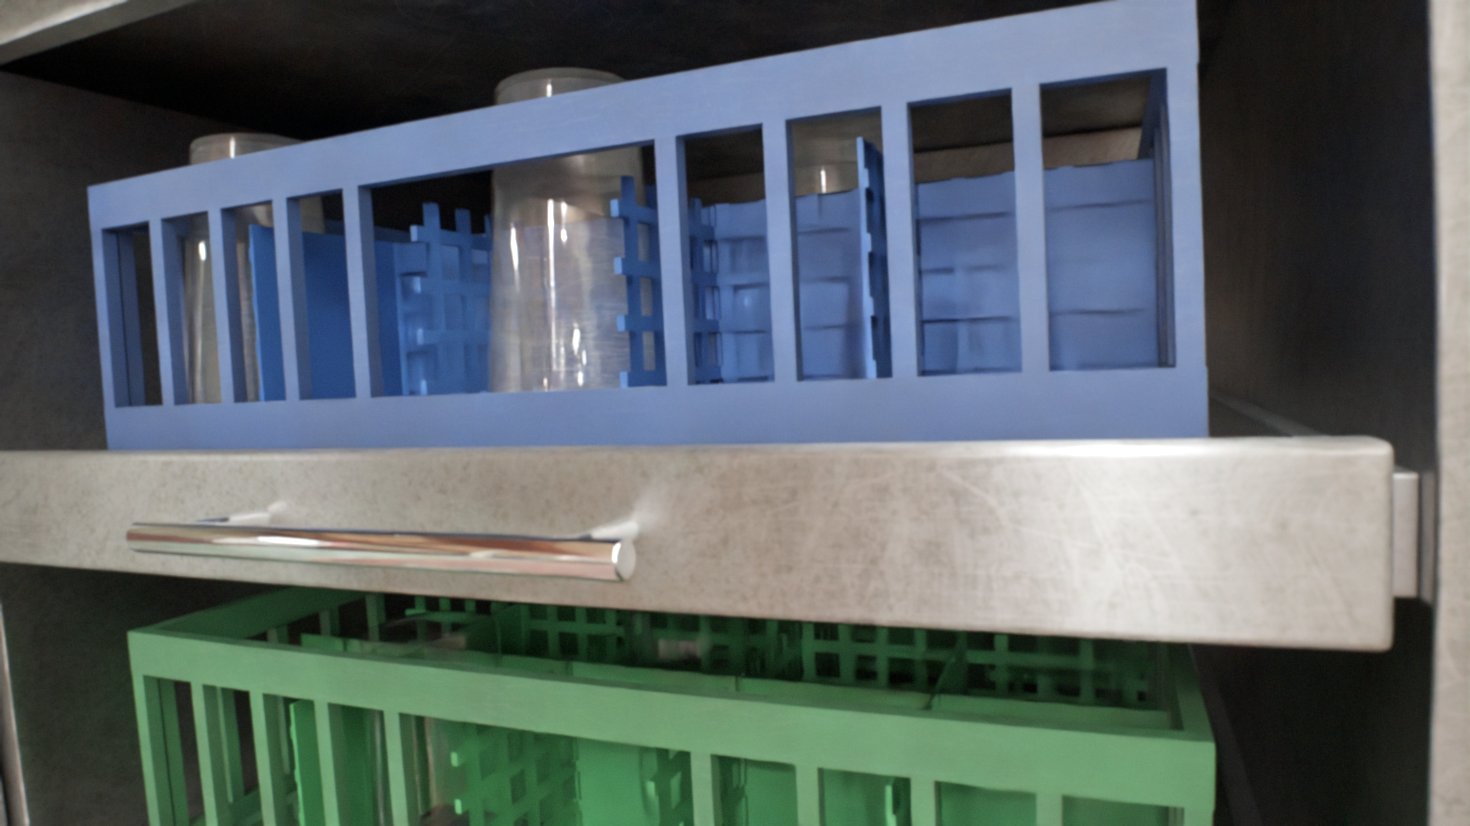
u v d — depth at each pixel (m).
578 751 0.500
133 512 0.388
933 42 0.300
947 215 0.404
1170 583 0.238
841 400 0.321
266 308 0.437
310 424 0.414
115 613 0.523
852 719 0.328
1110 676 0.667
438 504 0.325
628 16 0.538
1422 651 0.242
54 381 0.494
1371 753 0.290
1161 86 0.309
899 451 0.263
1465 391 0.227
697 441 0.343
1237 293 0.571
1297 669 0.407
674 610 0.294
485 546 0.266
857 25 0.571
